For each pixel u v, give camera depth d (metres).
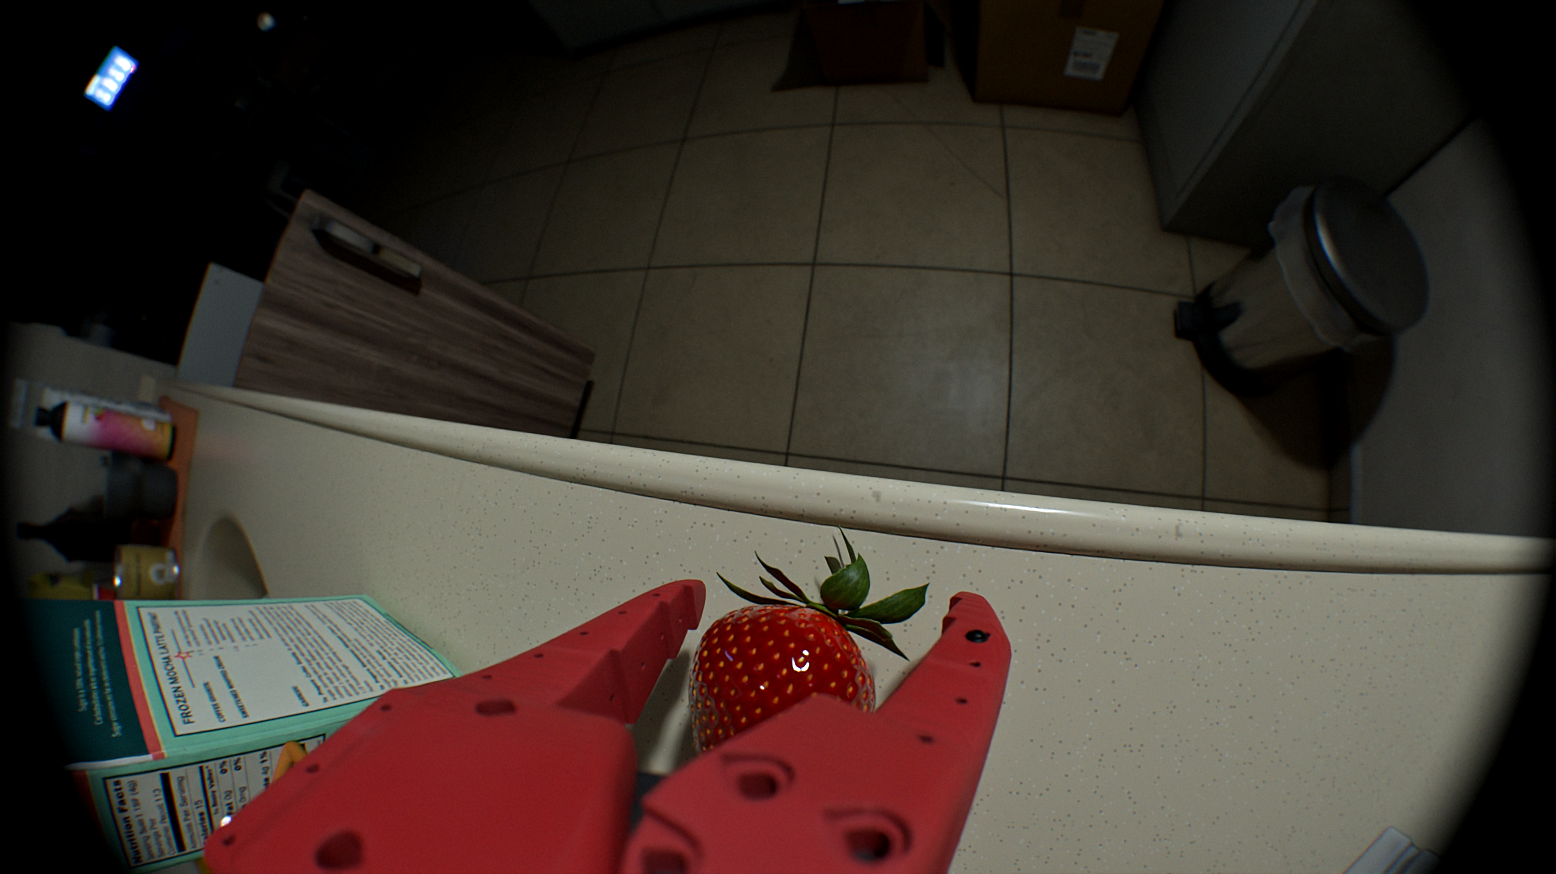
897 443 0.987
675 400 1.143
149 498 0.290
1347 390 0.636
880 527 0.120
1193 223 0.817
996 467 0.924
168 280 3.161
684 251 1.212
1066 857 0.091
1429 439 0.410
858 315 1.055
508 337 0.810
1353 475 0.607
